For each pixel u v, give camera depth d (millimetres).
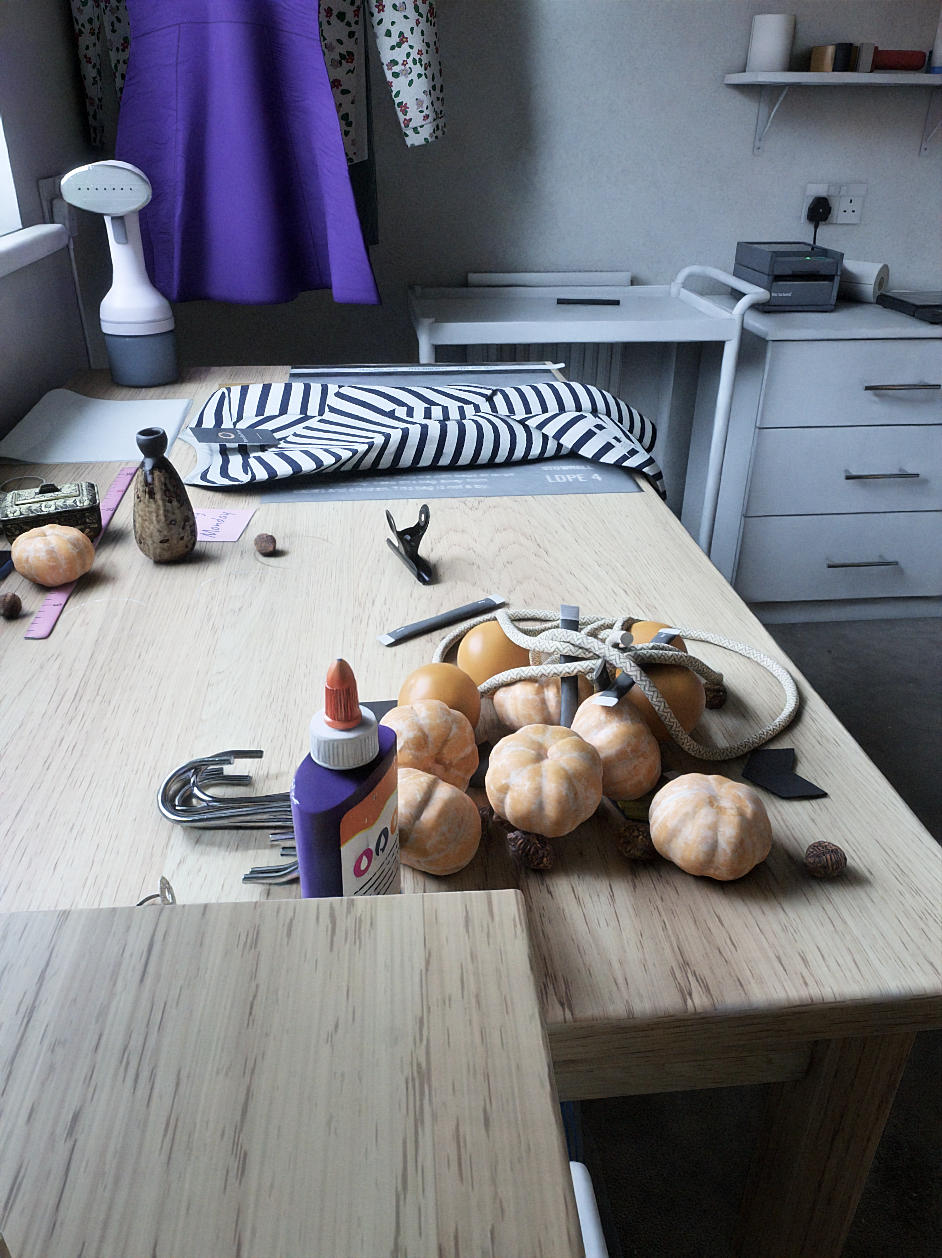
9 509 789
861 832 509
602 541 851
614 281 2229
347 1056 214
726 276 2071
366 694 625
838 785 544
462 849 450
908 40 2117
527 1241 179
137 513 776
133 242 1238
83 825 508
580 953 434
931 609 2353
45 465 1018
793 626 2314
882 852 495
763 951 436
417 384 1331
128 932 245
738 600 750
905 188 2265
